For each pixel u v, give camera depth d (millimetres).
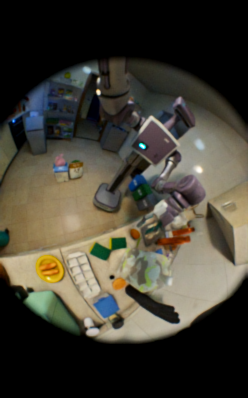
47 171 948
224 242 256
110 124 1559
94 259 295
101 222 1191
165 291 241
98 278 248
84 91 570
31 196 658
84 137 2014
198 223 889
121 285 265
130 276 228
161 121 1974
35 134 521
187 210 955
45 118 684
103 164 1861
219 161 528
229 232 183
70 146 1496
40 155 914
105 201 1123
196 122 570
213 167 637
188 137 813
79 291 153
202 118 448
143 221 252
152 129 318
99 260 304
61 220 849
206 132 524
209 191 763
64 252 236
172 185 234
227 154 383
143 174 1875
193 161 892
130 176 2245
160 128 300
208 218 787
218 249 260
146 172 1788
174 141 337
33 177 744
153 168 1606
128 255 342
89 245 319
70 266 207
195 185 128
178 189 171
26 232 457
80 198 1164
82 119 2899
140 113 1245
